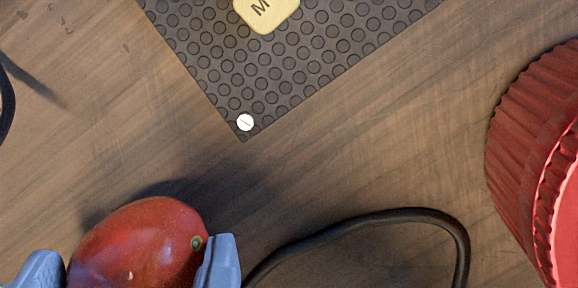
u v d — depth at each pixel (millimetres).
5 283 294
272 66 242
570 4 219
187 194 265
